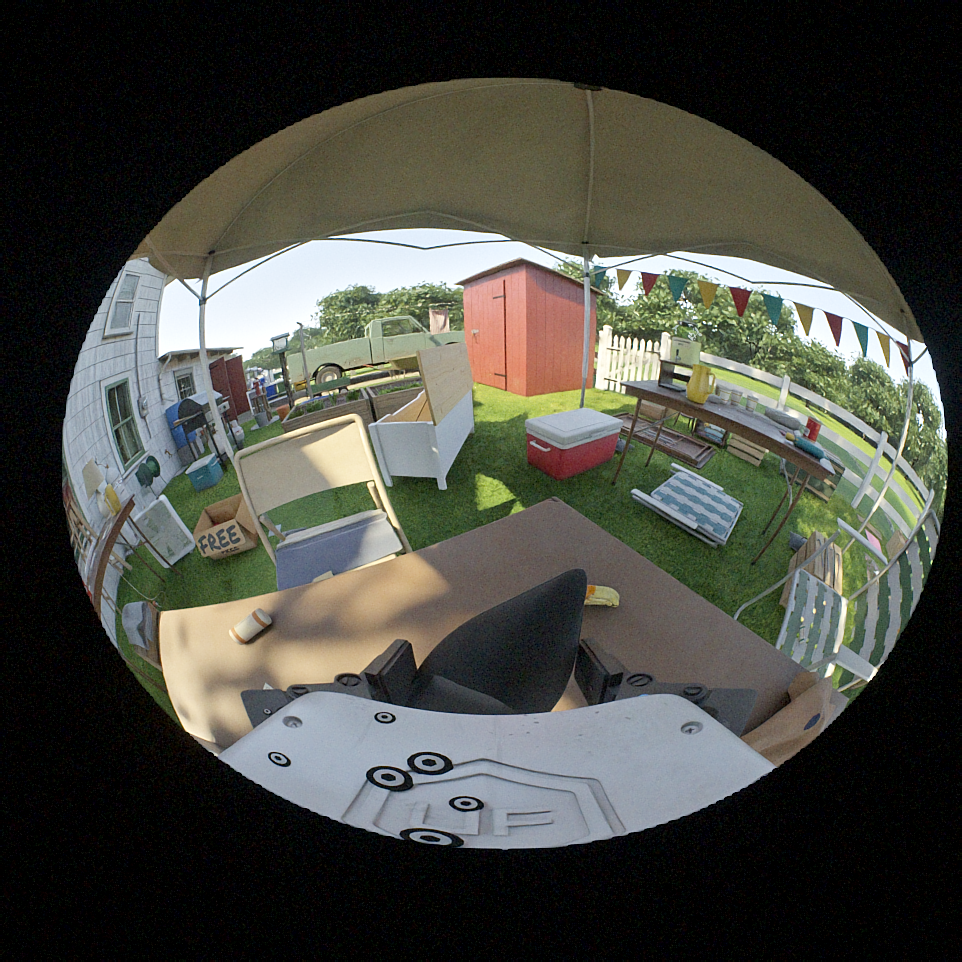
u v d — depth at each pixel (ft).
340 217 1.615
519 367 11.042
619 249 3.576
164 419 4.410
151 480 2.839
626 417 9.080
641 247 3.208
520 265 8.055
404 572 0.918
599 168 1.036
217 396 5.389
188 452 6.270
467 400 6.735
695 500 4.140
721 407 3.069
